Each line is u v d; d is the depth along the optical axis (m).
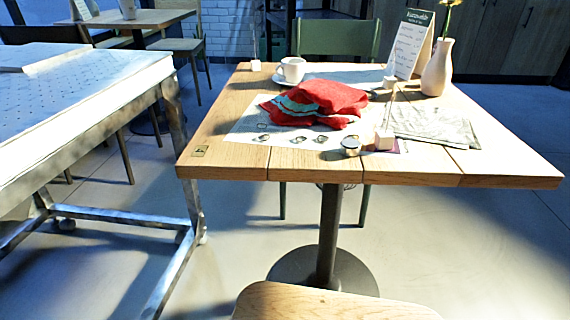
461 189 1.611
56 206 1.340
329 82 0.632
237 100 0.713
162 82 0.862
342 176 0.480
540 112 2.430
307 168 0.478
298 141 0.542
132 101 0.742
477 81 3.038
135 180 1.687
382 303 0.585
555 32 2.687
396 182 0.481
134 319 1.029
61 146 0.559
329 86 0.614
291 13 1.963
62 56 0.834
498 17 2.663
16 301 1.085
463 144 0.534
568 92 2.799
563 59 2.822
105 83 0.666
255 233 1.354
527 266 1.203
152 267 1.205
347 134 0.570
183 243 1.161
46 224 1.405
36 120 0.511
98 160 1.860
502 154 0.510
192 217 1.211
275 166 0.482
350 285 1.109
